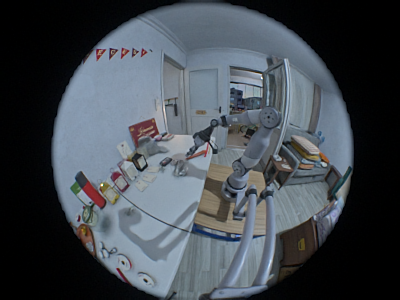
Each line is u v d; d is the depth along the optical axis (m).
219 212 0.353
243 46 0.656
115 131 0.458
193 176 0.449
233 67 1.270
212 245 0.518
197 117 1.852
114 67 0.186
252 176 0.546
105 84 0.207
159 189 0.365
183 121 2.013
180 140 0.889
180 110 1.955
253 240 0.478
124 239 0.110
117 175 0.285
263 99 1.384
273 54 0.506
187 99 1.668
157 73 0.709
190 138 0.929
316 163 0.647
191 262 0.340
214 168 0.648
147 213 0.251
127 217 0.201
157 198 0.320
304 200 0.591
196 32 0.414
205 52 1.040
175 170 0.460
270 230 0.066
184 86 1.551
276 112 0.151
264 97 1.288
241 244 0.061
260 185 0.467
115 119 0.432
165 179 0.425
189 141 0.857
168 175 0.453
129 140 0.627
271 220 0.081
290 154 0.890
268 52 0.529
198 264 0.321
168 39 0.459
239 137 2.996
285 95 0.658
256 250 0.357
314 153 0.504
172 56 0.774
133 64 0.342
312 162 0.594
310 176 0.725
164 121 1.139
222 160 1.801
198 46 0.849
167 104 1.871
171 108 1.967
